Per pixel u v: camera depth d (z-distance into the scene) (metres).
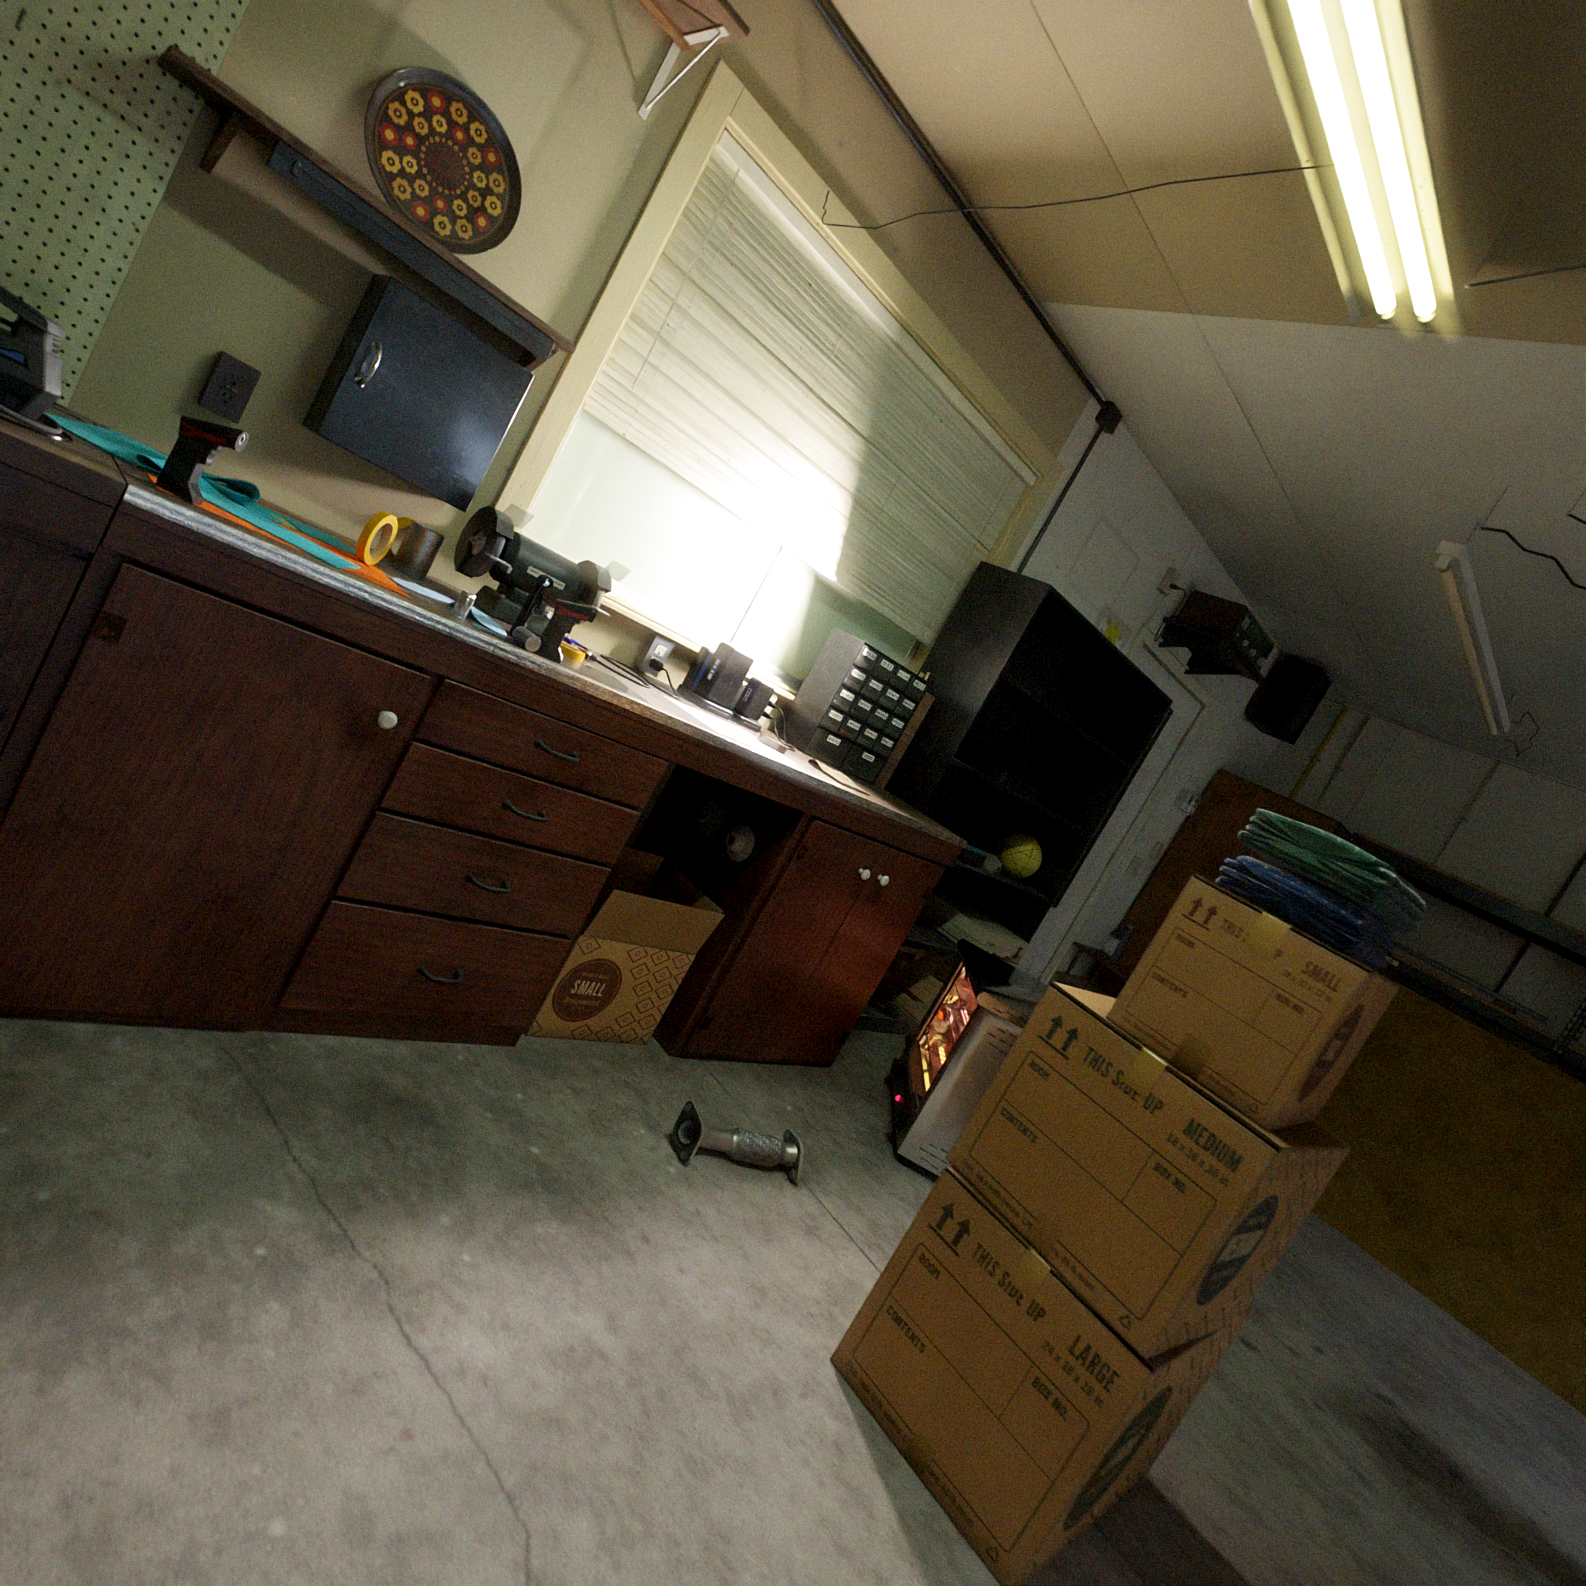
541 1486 1.257
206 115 1.664
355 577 1.612
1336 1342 3.200
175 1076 1.604
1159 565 4.226
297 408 1.933
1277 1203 1.554
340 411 1.875
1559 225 1.785
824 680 3.022
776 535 2.845
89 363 1.705
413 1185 1.654
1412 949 5.206
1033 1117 1.682
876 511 3.065
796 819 2.565
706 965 2.630
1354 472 3.063
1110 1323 1.499
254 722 1.567
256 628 1.510
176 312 1.751
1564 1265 4.028
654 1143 2.177
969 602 3.401
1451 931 5.115
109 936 1.567
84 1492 0.990
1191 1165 1.488
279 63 1.695
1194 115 1.996
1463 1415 3.175
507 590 2.145
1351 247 1.912
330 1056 1.866
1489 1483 2.783
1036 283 2.983
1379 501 3.159
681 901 2.698
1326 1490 2.276
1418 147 1.614
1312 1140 1.588
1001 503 3.424
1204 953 1.586
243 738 1.567
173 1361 1.162
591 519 2.522
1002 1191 1.679
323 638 1.580
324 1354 1.273
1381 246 1.895
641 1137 2.172
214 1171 1.461
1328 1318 3.375
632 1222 1.870
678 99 2.140
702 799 2.835
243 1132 1.566
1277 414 2.971
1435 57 1.600
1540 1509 2.796
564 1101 2.147
